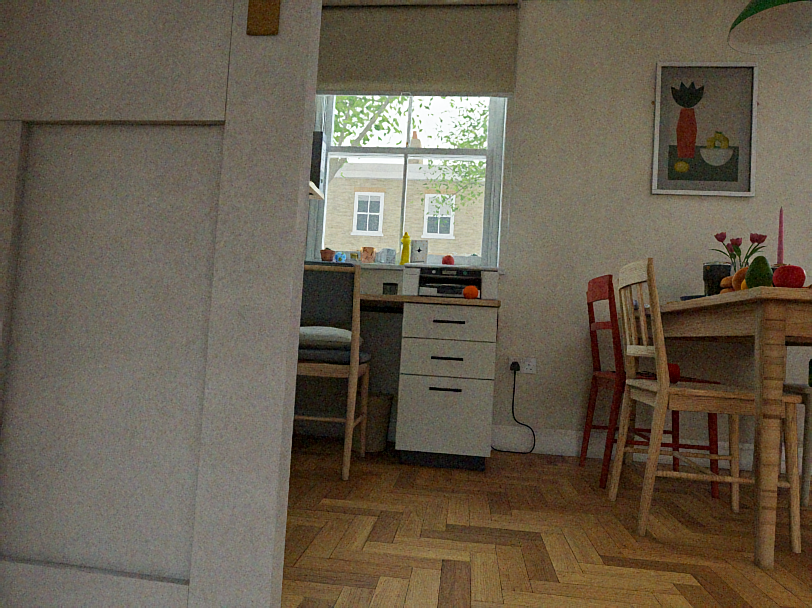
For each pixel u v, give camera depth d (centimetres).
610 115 295.8
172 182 73.0
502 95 300.3
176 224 72.6
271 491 67.3
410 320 243.3
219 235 70.1
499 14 304.3
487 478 229.4
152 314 72.3
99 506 71.9
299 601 115.4
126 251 73.4
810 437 215.9
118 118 73.2
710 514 196.5
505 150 300.9
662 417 169.9
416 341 242.5
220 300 69.6
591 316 264.3
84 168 75.0
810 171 283.3
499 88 301.5
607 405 287.7
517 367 290.4
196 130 73.0
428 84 305.9
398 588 124.1
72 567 71.1
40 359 74.3
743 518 194.0
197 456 70.3
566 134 297.8
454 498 197.4
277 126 69.9
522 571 137.5
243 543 67.4
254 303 68.9
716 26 292.4
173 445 70.9
